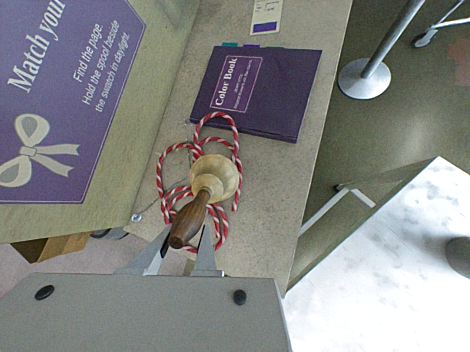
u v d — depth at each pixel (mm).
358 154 1135
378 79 1154
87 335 64
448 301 369
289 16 423
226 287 81
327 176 1161
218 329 67
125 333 65
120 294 78
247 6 461
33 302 74
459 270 360
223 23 473
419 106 1091
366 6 1286
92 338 64
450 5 1141
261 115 377
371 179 677
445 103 1058
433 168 414
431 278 382
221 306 74
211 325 68
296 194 350
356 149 1143
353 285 416
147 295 78
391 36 873
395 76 1155
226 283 83
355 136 1157
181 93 470
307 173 351
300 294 442
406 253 401
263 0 448
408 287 390
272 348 62
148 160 461
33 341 63
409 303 385
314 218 956
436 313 371
